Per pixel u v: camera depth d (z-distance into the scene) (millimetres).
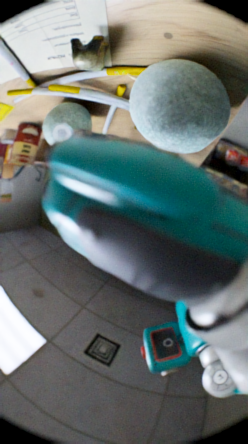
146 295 1797
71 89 84
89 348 858
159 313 1476
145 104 56
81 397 325
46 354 608
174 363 173
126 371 657
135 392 444
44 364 507
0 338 495
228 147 1015
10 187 1927
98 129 239
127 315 1363
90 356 773
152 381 559
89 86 96
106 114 167
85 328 1042
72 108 121
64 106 117
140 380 570
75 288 1565
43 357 567
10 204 2048
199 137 60
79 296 1456
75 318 1124
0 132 248
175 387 468
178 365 168
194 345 147
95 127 230
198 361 732
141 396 403
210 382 65
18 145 213
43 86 76
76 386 416
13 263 1474
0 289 980
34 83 73
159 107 53
